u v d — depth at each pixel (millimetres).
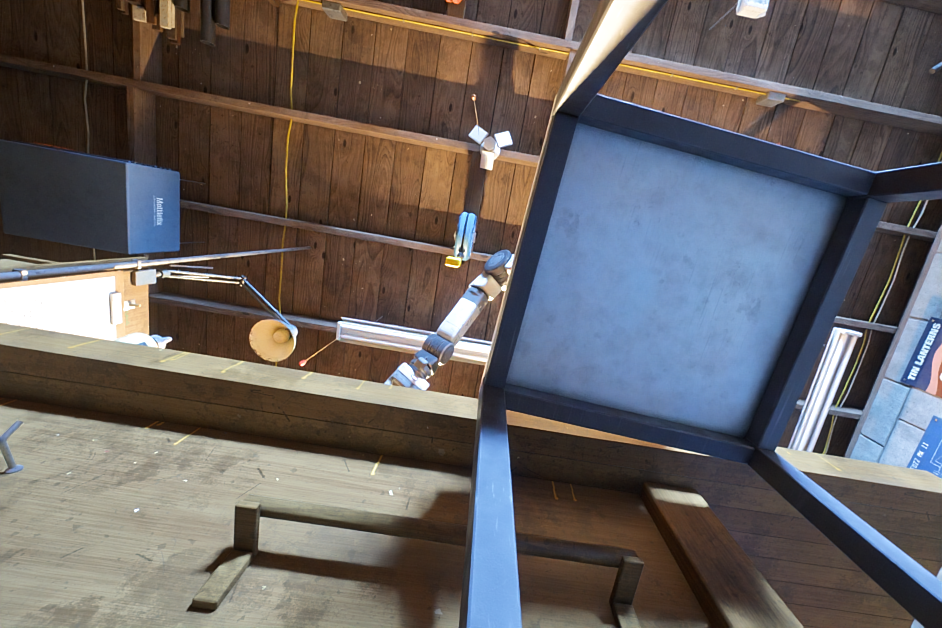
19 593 311
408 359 2486
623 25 240
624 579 383
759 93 2074
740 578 429
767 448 510
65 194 1736
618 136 452
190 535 388
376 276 2368
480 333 2453
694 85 2140
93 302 1059
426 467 560
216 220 2289
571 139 425
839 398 2467
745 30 2094
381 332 1993
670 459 577
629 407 527
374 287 2383
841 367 2058
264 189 2253
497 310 2421
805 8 2073
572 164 458
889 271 2386
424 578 387
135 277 1201
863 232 450
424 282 2379
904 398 2215
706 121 2192
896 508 599
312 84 2135
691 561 443
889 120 2137
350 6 1958
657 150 455
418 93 2149
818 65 2133
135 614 311
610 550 395
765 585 426
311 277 2367
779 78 2146
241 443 540
